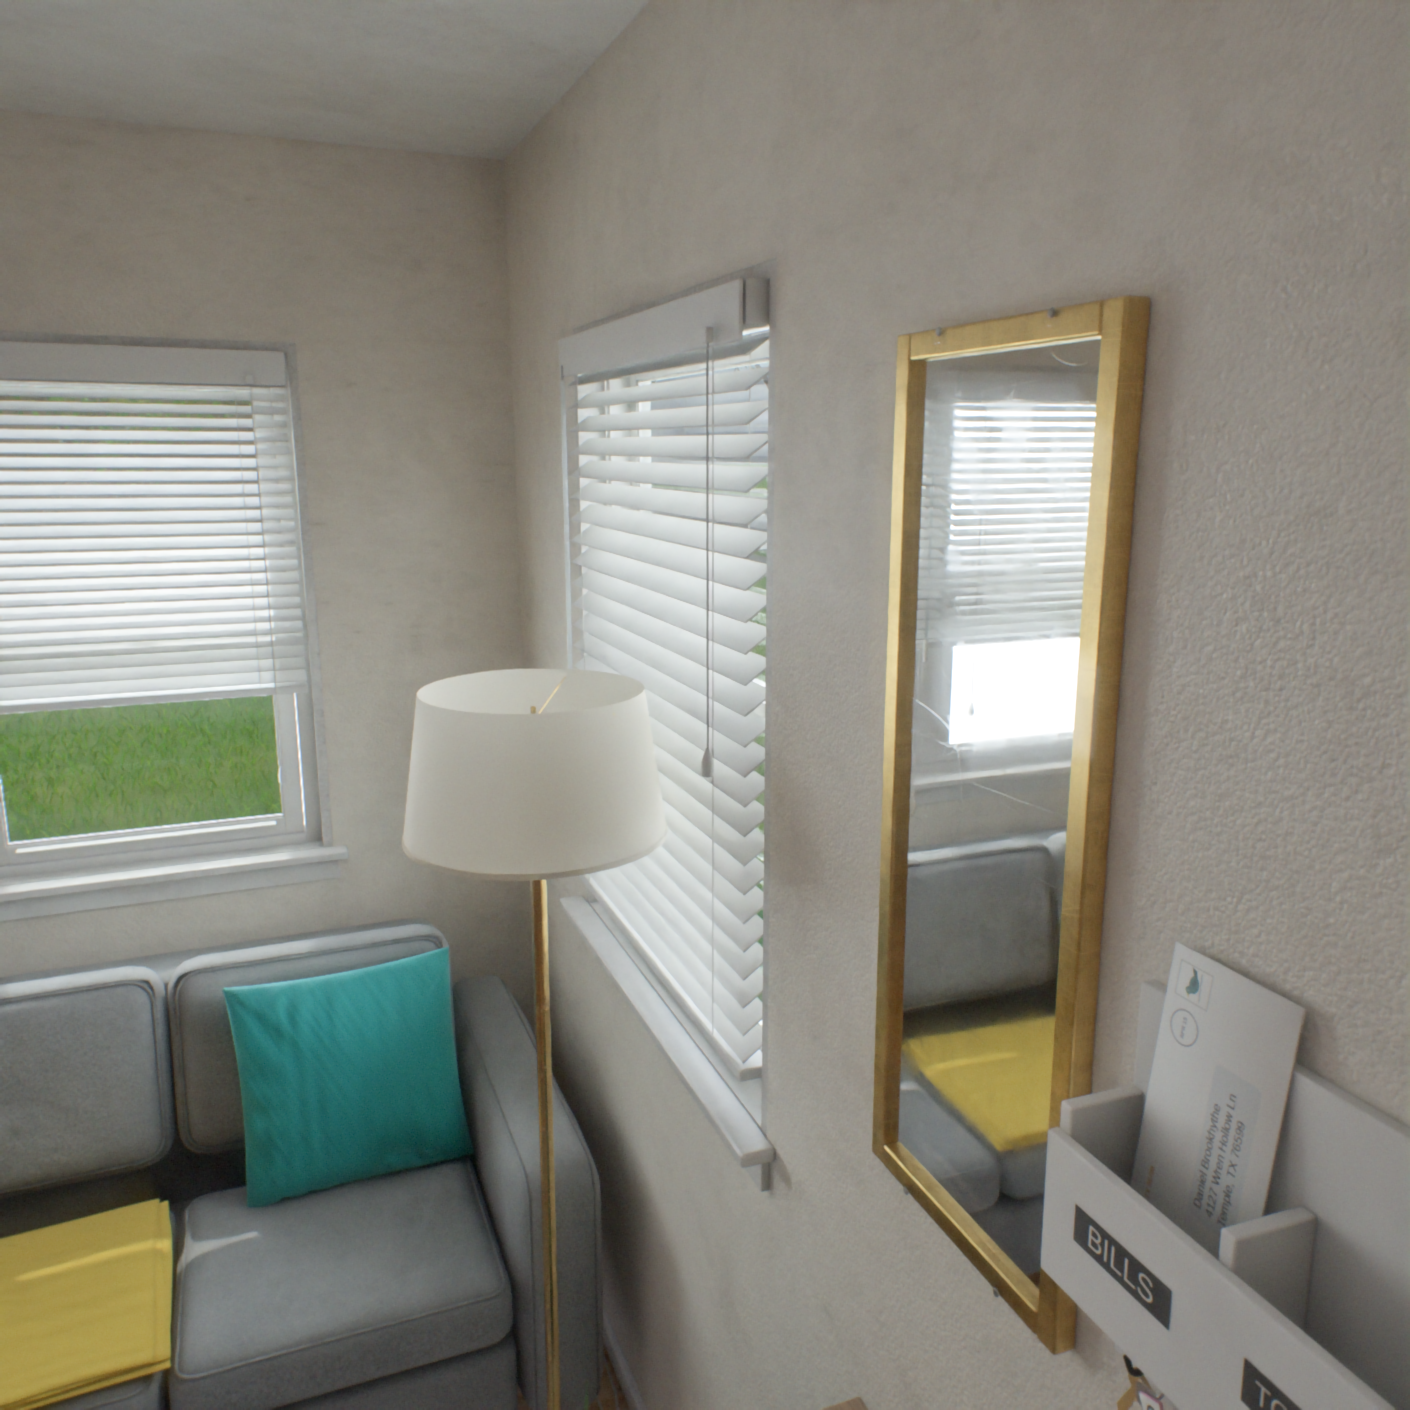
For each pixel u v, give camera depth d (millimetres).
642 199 1730
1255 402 722
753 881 1520
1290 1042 721
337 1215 2222
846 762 1262
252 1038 2248
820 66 1199
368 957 2430
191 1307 1996
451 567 2663
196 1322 1961
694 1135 1843
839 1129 1350
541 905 1731
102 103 2157
